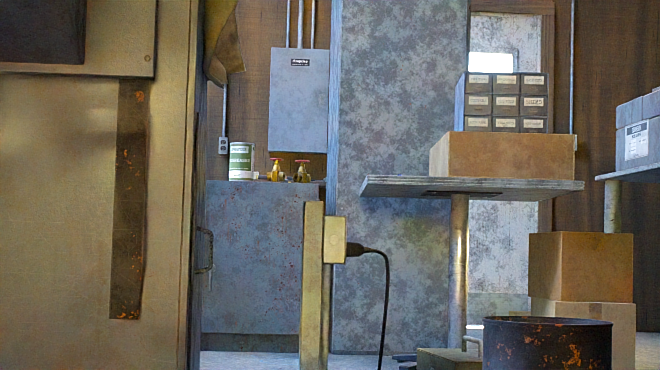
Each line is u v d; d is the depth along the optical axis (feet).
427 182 13.018
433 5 16.425
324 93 22.566
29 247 7.550
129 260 7.505
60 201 7.585
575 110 23.302
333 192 16.689
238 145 16.201
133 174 7.544
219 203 16.040
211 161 22.649
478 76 13.880
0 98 7.599
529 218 23.092
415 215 16.204
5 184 7.564
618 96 23.392
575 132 23.271
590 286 13.238
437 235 16.210
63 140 7.613
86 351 7.534
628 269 13.313
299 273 16.063
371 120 16.244
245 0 22.916
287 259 16.063
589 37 23.426
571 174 13.164
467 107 13.860
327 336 7.453
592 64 23.394
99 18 7.473
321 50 22.618
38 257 7.550
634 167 7.007
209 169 22.636
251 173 16.259
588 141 23.280
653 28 23.546
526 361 5.308
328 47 22.986
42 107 7.617
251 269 16.015
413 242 16.176
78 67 7.441
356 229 16.124
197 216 8.065
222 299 15.956
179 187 7.653
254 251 16.035
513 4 23.289
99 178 7.616
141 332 7.571
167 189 7.646
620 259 13.308
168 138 7.669
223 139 22.532
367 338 16.035
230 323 15.942
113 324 7.560
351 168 16.176
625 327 13.051
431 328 16.115
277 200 16.107
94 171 7.616
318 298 7.383
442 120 16.325
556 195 14.364
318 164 22.814
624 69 23.440
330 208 17.205
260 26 22.905
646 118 6.834
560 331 5.279
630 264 13.320
